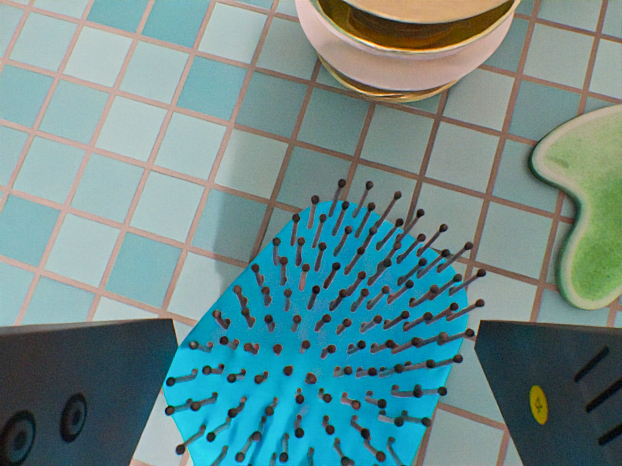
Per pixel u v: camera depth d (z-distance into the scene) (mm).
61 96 176
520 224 158
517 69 168
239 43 176
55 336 70
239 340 131
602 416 68
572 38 169
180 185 167
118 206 166
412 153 164
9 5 185
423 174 163
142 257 162
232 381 106
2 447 58
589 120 157
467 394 148
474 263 156
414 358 132
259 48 175
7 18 184
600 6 171
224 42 177
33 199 169
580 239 150
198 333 130
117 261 163
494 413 147
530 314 152
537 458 89
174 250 162
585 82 166
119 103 174
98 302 160
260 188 165
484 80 168
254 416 124
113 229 165
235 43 176
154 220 165
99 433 84
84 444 79
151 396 109
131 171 169
